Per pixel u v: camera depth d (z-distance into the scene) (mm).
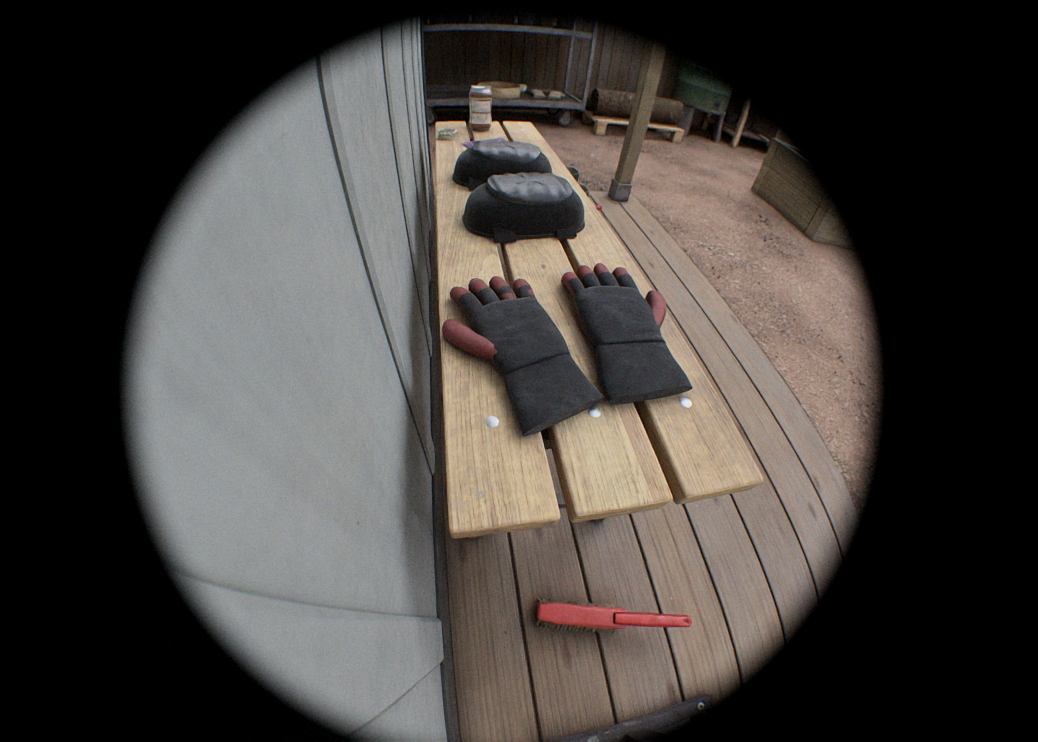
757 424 879
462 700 509
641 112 1340
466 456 304
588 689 525
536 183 515
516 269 483
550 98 2411
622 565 658
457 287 418
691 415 343
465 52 2423
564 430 325
